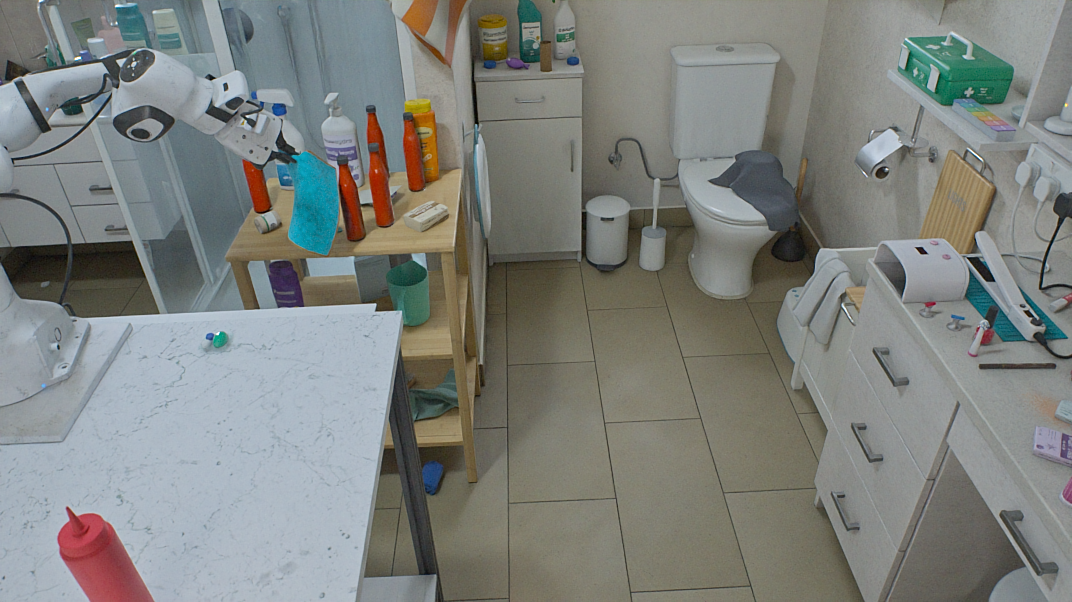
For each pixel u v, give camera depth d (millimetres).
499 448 2318
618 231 3015
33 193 2668
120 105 1318
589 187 3258
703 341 2706
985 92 1687
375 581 1684
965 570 1618
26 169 2614
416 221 1784
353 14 2811
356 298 2149
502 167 2889
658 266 3080
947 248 1527
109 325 1307
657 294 2952
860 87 2607
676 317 2827
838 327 2110
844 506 1847
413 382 2301
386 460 2292
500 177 2912
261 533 954
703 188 2711
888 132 2347
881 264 1612
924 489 1468
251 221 1871
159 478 1035
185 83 1316
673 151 3017
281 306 1936
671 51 2872
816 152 3030
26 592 891
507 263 3170
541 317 2856
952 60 1703
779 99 3055
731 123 2924
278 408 1142
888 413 1598
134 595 803
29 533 963
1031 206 1745
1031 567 1141
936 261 1492
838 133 2809
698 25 2878
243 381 1196
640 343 2709
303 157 1571
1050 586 1098
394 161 3156
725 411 2414
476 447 2324
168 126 1356
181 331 1309
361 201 1910
